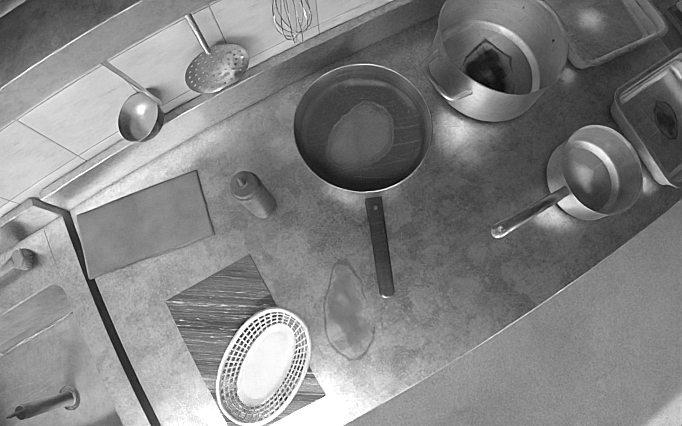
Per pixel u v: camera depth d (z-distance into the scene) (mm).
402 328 805
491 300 813
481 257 831
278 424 769
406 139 876
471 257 831
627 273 1685
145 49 616
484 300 813
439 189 859
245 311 811
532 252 831
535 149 876
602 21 945
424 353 794
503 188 859
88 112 665
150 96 650
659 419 1550
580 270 823
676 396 1567
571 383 1596
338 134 879
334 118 887
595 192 850
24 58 219
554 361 1617
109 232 842
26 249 841
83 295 820
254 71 808
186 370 790
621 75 915
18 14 226
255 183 687
